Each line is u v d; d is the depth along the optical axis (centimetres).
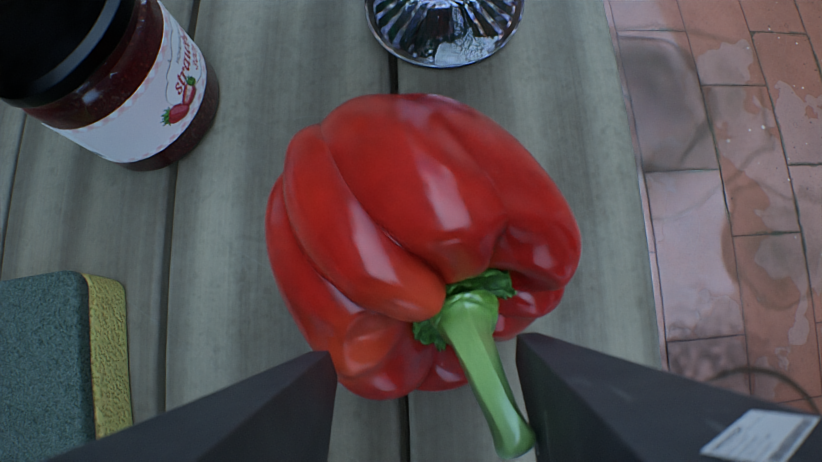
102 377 16.8
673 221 76.8
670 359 72.0
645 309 17.4
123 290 19.2
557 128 19.3
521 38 20.4
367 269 10.6
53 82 13.0
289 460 8.2
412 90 20.3
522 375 11.3
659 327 73.3
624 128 19.1
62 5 13.5
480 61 20.3
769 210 75.5
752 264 73.9
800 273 72.6
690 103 81.1
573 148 19.1
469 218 10.2
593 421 5.7
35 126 22.0
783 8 84.0
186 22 22.4
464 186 10.6
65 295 16.3
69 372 15.6
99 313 17.3
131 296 19.4
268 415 7.6
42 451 15.0
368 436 17.4
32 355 15.9
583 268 18.0
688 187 77.8
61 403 15.4
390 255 10.7
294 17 21.8
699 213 76.7
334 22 21.5
